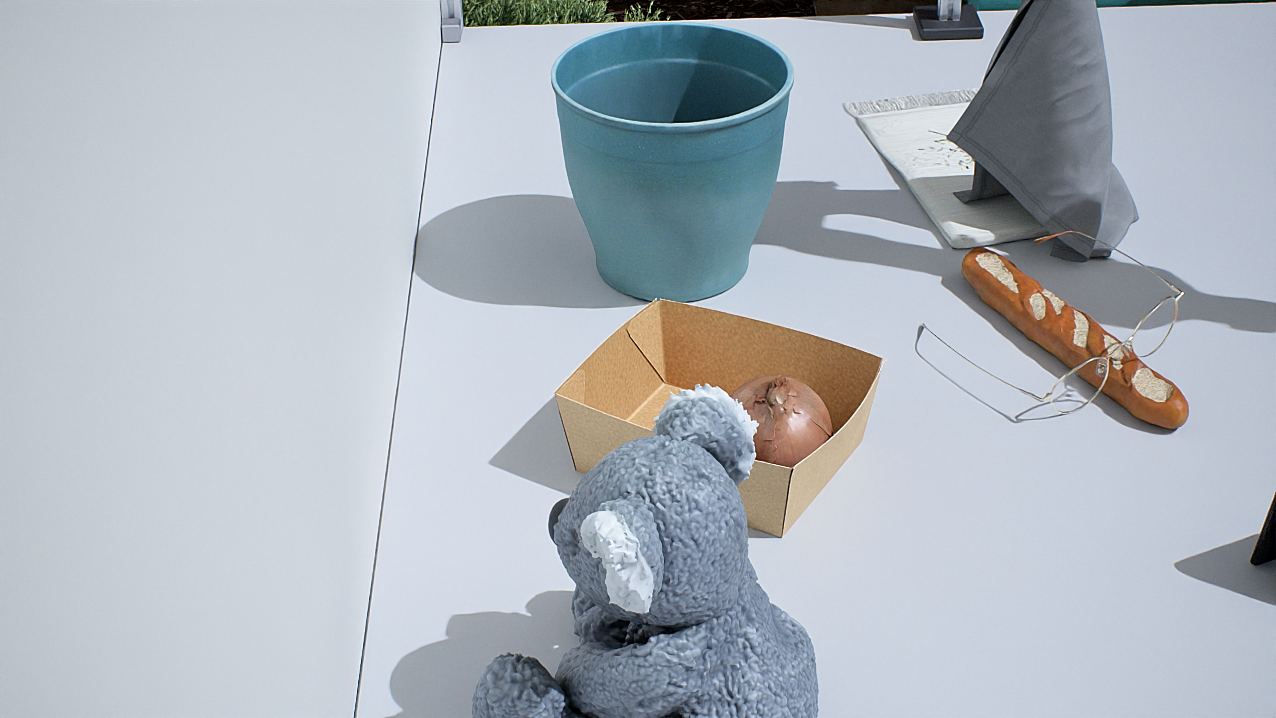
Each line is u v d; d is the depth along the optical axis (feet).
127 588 2.066
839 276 5.124
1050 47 4.990
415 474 4.431
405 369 4.793
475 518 4.292
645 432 4.204
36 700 1.731
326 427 3.544
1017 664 3.867
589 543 3.323
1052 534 4.208
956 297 5.026
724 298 5.043
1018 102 5.083
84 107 1.959
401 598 4.070
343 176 3.890
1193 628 3.947
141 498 2.140
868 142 5.762
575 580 3.541
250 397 2.807
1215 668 3.847
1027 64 5.033
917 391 4.672
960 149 5.648
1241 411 4.578
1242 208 5.389
